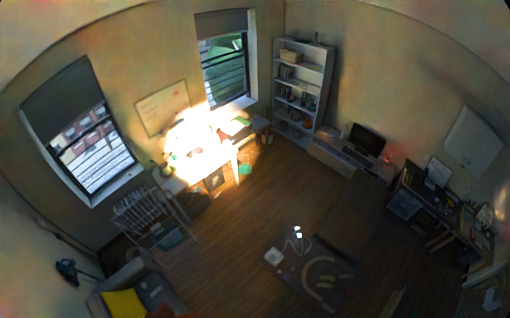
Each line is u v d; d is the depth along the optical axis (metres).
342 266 1.562
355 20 1.616
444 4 0.229
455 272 1.293
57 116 1.031
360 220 1.867
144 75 1.494
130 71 1.362
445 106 1.298
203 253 2.128
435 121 1.503
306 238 1.819
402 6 0.731
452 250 1.574
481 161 0.950
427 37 1.057
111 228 1.995
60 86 0.937
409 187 1.757
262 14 2.008
